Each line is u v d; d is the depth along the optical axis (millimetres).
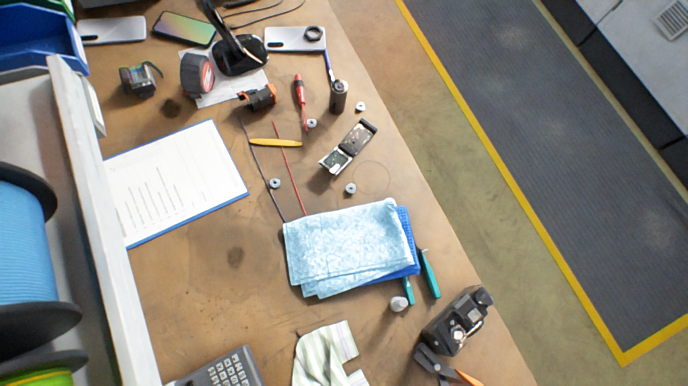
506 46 2270
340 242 780
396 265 769
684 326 1758
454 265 819
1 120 357
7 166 241
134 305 317
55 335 284
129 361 278
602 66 2225
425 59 2171
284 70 954
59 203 335
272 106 912
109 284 296
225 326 725
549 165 1999
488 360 756
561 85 2208
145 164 820
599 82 2254
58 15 623
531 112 2113
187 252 767
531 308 1714
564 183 1968
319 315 751
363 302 770
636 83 2082
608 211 1938
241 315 735
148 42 940
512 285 1743
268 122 895
